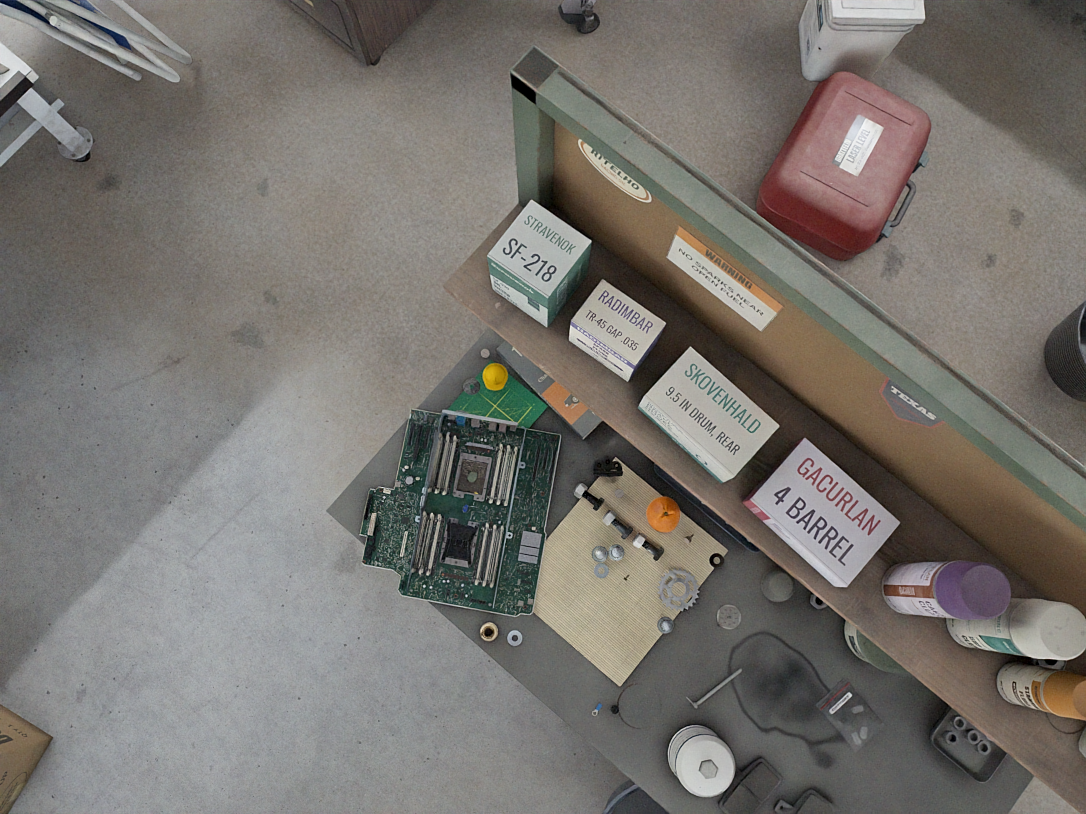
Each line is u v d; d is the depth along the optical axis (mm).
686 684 1401
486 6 2641
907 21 2271
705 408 1050
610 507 1454
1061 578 997
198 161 2536
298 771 2199
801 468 1066
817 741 1384
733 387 1055
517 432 1475
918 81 2594
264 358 2416
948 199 2517
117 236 2489
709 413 1049
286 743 2212
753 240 833
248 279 2463
